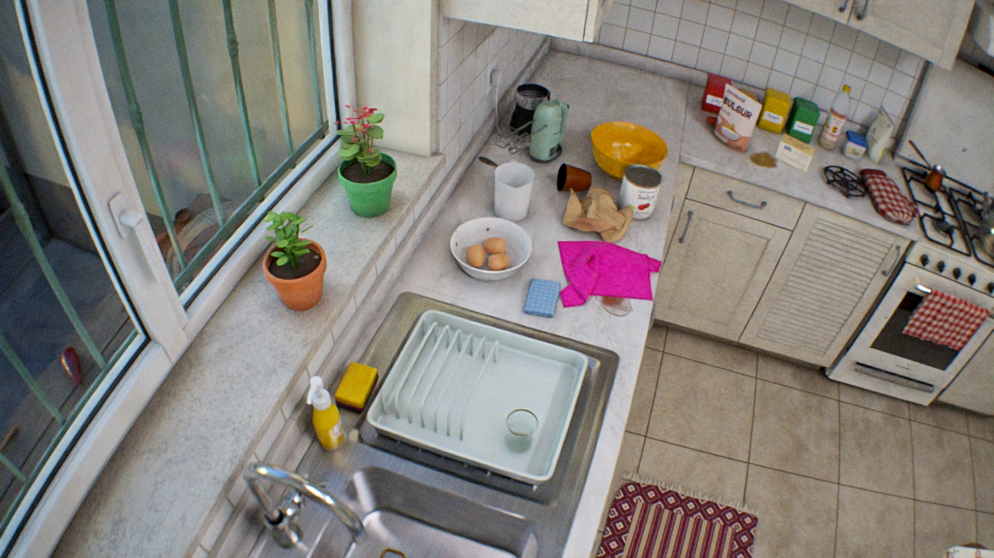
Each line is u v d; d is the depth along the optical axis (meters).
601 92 2.129
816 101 2.111
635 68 2.306
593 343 1.327
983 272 1.678
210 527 0.869
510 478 1.097
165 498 0.819
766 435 2.188
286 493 0.974
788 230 1.946
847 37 1.873
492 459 1.118
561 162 1.794
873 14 1.517
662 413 2.255
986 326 1.805
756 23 1.997
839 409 2.275
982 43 1.310
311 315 1.102
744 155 1.914
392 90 1.360
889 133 1.892
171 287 0.942
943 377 2.060
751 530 1.893
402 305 1.370
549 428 1.171
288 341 1.057
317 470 1.075
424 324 1.266
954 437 2.146
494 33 1.632
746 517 1.931
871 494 1.979
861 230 1.823
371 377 1.193
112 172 0.709
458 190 1.672
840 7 1.549
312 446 1.108
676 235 2.136
